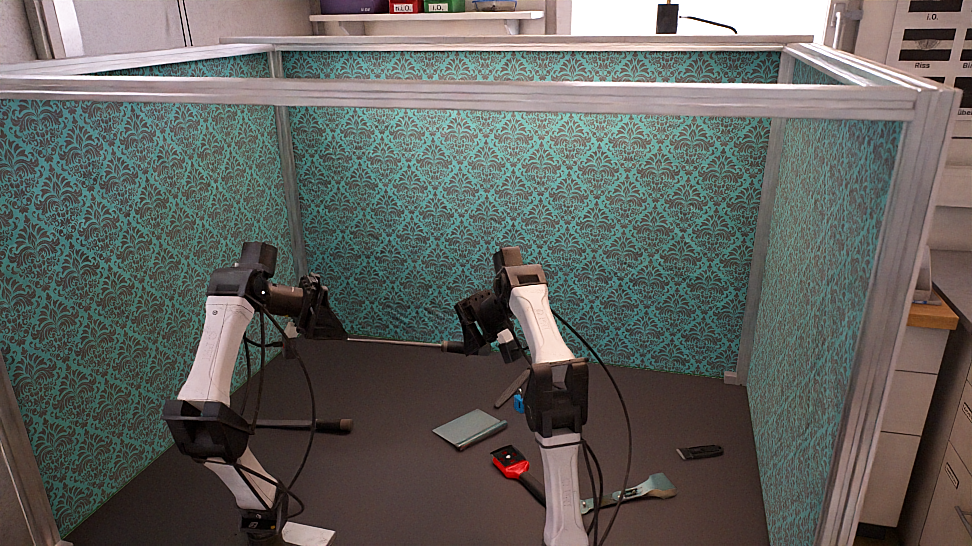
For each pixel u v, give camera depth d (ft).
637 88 2.339
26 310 4.145
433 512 4.731
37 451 4.307
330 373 6.549
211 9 6.769
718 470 5.103
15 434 4.039
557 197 6.140
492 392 6.181
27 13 4.884
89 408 4.675
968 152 7.566
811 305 3.819
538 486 4.848
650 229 6.014
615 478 5.037
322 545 4.390
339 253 6.998
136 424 5.116
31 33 4.942
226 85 2.770
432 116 6.183
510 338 4.450
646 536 4.486
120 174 4.757
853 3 7.446
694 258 6.001
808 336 3.824
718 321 6.153
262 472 4.008
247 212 6.226
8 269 4.008
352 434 5.609
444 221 6.537
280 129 6.561
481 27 8.392
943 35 7.201
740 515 4.654
